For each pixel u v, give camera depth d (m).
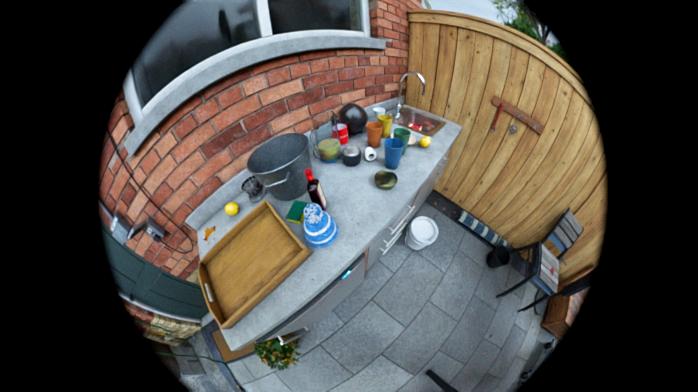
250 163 0.479
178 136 0.275
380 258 1.249
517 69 0.327
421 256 1.216
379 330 0.846
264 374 0.486
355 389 0.478
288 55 0.434
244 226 0.473
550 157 0.411
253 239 0.445
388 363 0.638
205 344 0.483
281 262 0.394
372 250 0.731
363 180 0.602
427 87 0.995
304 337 0.813
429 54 0.767
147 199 0.208
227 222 0.504
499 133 0.743
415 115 1.100
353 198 0.547
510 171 0.801
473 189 1.215
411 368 0.571
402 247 1.295
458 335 0.674
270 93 0.493
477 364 0.383
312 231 0.401
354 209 0.516
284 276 0.355
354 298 1.039
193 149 0.354
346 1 0.621
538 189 0.600
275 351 0.517
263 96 0.479
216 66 0.244
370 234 0.452
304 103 0.642
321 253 0.421
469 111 0.854
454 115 0.980
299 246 0.428
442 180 1.482
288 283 0.361
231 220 0.510
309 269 0.390
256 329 0.257
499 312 0.662
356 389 0.478
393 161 0.590
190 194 0.410
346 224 0.480
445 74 0.802
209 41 0.426
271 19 0.687
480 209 1.245
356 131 0.789
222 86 0.325
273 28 0.789
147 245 0.210
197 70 0.223
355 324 0.894
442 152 0.706
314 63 0.534
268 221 0.492
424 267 1.146
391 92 1.053
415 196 0.827
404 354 0.675
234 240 0.440
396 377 0.532
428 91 1.015
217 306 0.262
